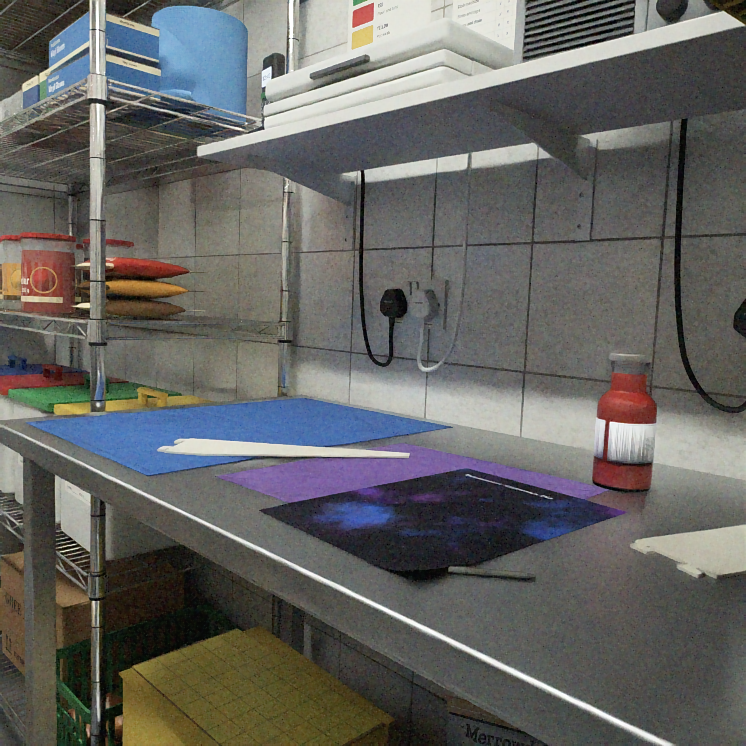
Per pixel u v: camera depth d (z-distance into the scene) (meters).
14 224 2.146
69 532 1.382
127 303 1.297
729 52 0.632
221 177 1.652
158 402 1.380
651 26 0.711
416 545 0.558
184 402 1.500
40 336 2.233
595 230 0.974
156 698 1.025
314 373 1.432
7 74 2.092
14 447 0.957
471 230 1.129
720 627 0.436
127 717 1.077
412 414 1.239
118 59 1.184
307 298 1.439
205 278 1.722
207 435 0.972
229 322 1.334
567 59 0.691
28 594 1.038
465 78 0.782
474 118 0.886
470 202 1.128
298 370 1.470
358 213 1.318
